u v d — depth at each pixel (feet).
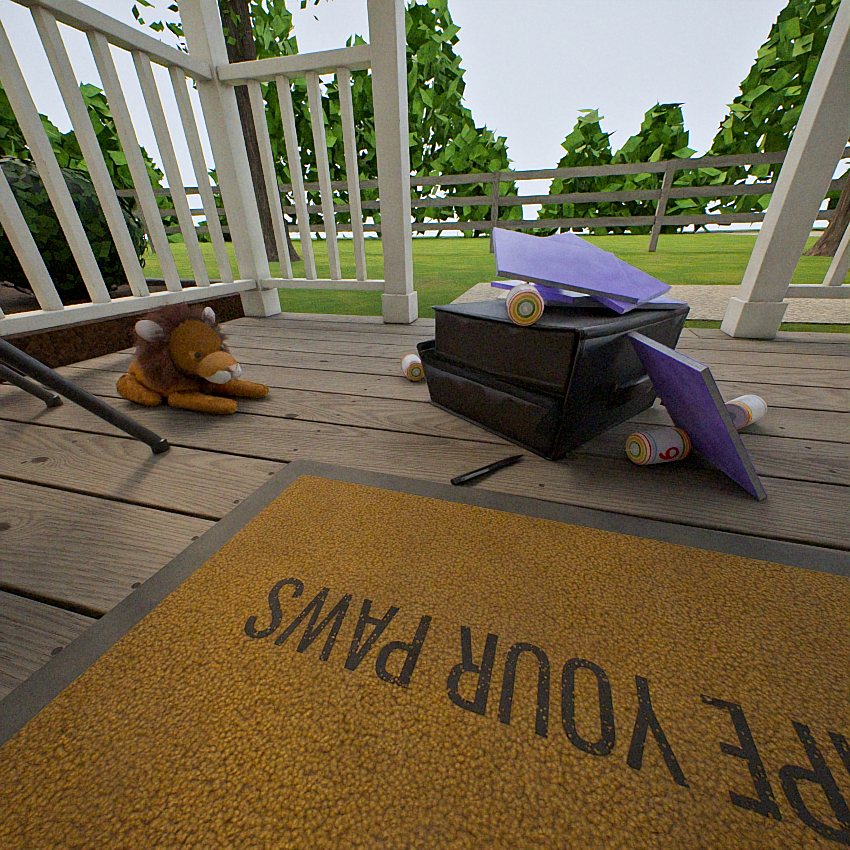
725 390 2.838
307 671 1.031
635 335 1.844
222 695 0.983
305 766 0.850
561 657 1.054
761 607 1.185
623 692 0.974
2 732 0.945
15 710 0.987
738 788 0.810
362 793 0.808
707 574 1.298
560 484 1.824
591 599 1.216
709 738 0.887
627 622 1.144
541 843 0.741
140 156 3.863
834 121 3.314
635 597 1.221
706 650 1.067
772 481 1.822
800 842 0.742
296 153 4.707
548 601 1.211
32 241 3.145
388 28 3.845
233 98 4.731
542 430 1.869
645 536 1.490
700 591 1.238
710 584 1.262
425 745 0.880
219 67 4.450
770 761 0.850
